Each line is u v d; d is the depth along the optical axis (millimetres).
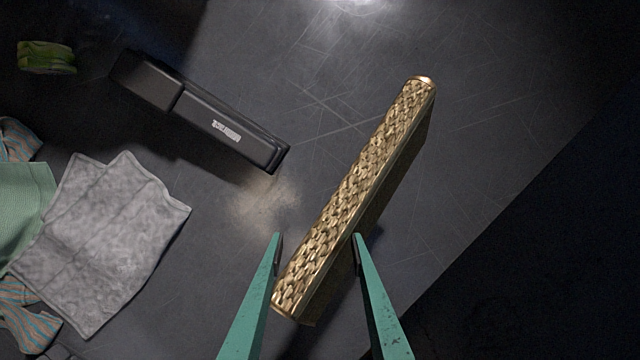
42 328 423
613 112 1441
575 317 1539
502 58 419
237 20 405
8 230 393
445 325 1525
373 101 420
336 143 424
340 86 417
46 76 405
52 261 420
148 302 440
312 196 431
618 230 1500
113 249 413
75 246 406
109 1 398
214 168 423
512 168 435
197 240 433
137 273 420
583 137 1449
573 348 1556
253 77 413
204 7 402
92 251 407
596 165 1464
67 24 399
